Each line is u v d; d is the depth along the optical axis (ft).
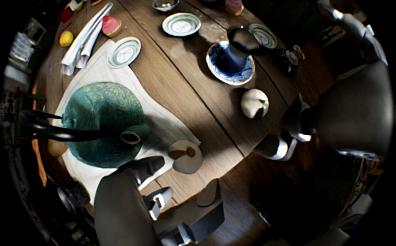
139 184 0.329
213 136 0.725
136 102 0.571
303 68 3.944
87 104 0.333
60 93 0.674
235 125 0.741
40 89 2.889
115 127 0.400
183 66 0.767
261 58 0.818
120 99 0.460
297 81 0.825
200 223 0.177
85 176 0.613
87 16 0.817
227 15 0.862
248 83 0.781
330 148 3.603
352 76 0.246
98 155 0.343
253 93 0.646
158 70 0.754
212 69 0.705
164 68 0.758
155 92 0.736
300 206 1.494
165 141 0.703
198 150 0.605
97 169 0.638
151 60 0.761
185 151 0.571
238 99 0.762
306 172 3.358
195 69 0.769
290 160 3.380
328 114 0.513
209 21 0.835
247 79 0.705
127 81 0.729
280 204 2.107
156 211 0.352
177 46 0.784
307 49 4.225
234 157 0.717
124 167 0.336
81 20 0.806
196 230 0.166
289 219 1.406
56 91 0.669
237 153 0.721
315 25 1.645
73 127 0.302
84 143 0.313
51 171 2.437
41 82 2.946
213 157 0.710
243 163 3.287
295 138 1.023
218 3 0.886
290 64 0.710
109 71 0.732
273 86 0.794
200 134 0.722
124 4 0.844
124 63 0.708
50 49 3.291
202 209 0.213
